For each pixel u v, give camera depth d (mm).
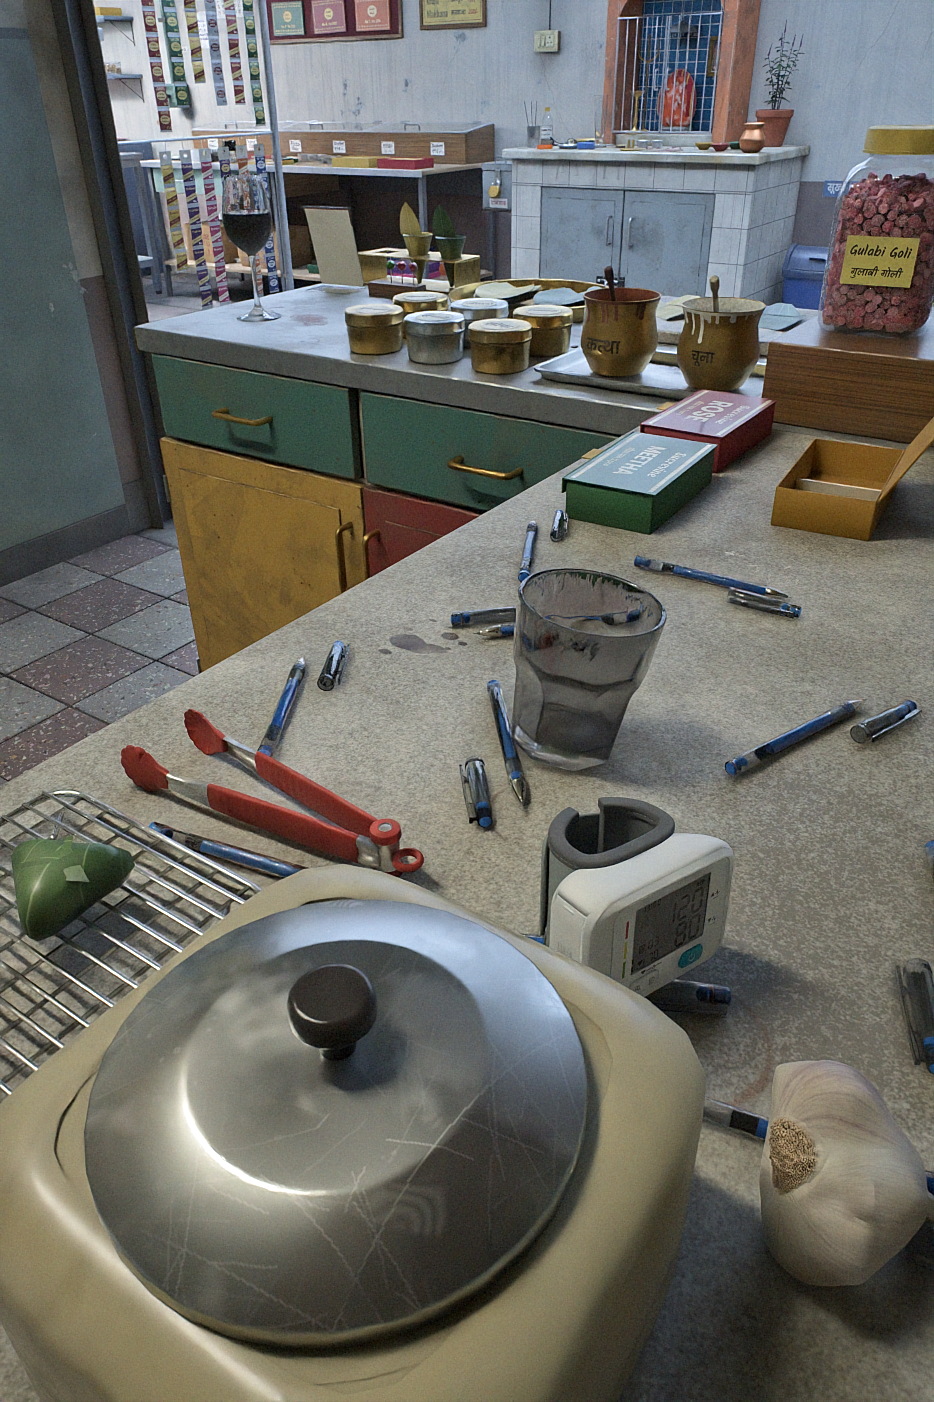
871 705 637
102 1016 312
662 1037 297
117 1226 241
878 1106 328
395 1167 244
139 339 1696
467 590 791
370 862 501
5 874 492
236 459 1690
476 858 519
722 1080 402
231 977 298
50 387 2759
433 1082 263
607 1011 303
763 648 703
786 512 881
